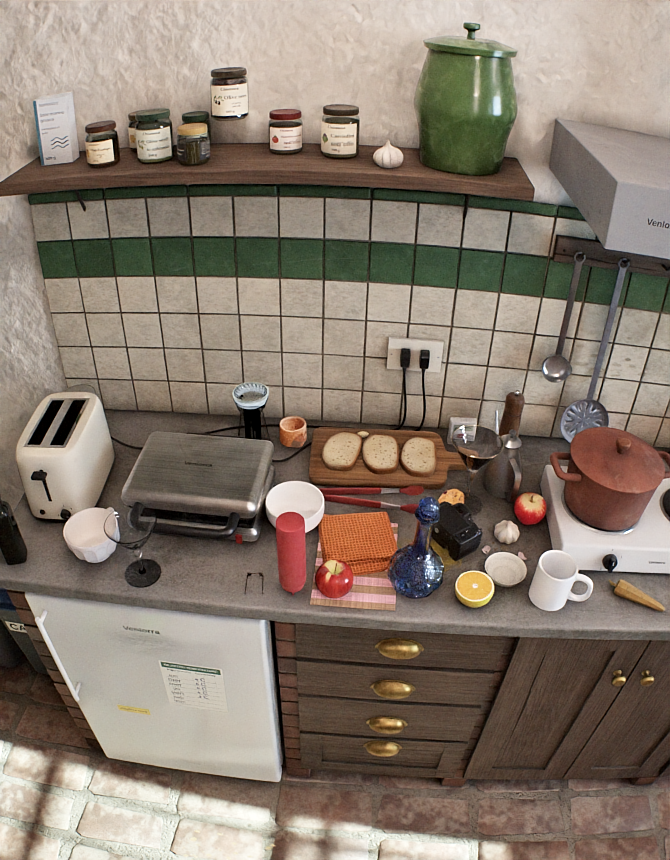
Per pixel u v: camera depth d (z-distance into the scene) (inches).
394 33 45.40
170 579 54.78
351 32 45.64
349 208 55.40
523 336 61.87
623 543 54.07
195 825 72.58
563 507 57.27
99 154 47.22
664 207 35.47
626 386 64.04
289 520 48.49
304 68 47.95
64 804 73.19
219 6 44.67
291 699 65.38
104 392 70.51
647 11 40.92
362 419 70.05
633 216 36.20
